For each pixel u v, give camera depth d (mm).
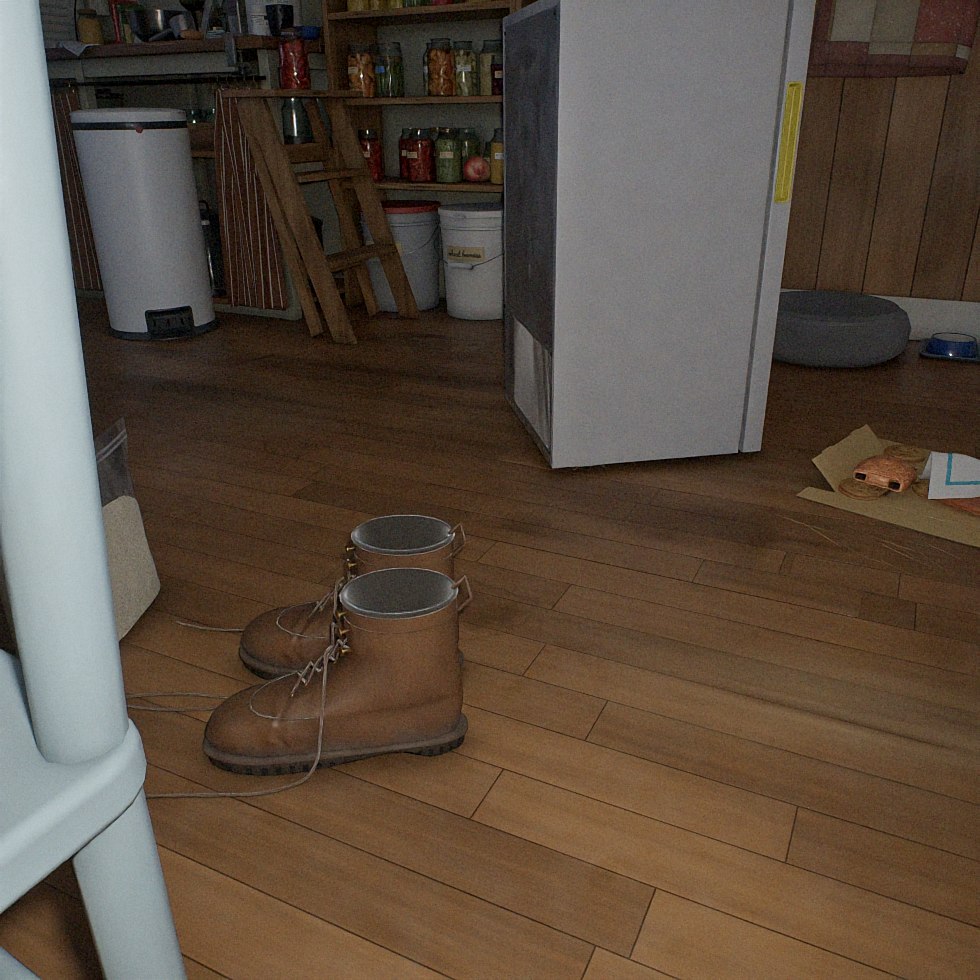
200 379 2394
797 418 2030
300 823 895
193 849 865
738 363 1706
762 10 1453
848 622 1228
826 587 1316
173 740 1016
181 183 2744
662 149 1514
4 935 777
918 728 1018
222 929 780
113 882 359
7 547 290
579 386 1663
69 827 318
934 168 2503
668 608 1269
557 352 1627
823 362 2396
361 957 752
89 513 297
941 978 727
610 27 1420
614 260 1577
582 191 1517
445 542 1030
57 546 291
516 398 2007
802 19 1470
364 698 927
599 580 1347
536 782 945
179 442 1937
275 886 822
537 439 1822
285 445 1911
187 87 3501
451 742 986
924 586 1317
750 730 1019
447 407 2140
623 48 1436
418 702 941
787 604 1275
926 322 2652
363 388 2296
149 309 2806
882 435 1918
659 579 1347
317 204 3492
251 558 1428
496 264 2941
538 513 1571
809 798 918
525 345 1866
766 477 1711
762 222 1600
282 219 2697
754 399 1745
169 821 900
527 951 755
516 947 759
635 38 1433
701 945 759
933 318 2640
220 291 3310
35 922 789
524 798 923
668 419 1727
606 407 1691
